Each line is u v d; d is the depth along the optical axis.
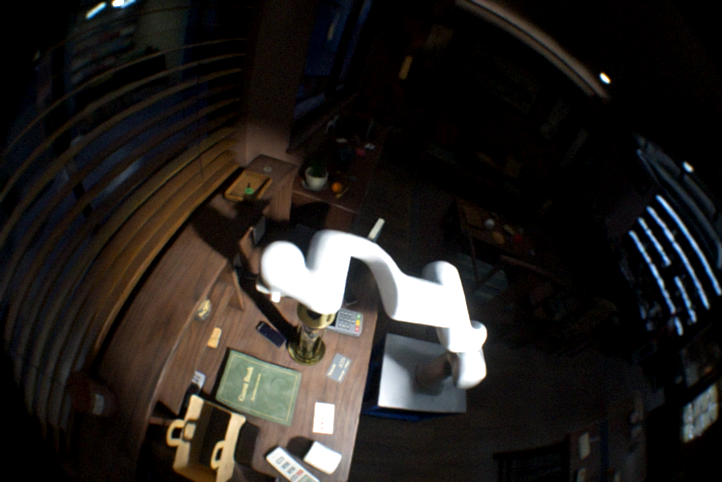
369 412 1.108
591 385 1.837
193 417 0.355
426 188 3.322
